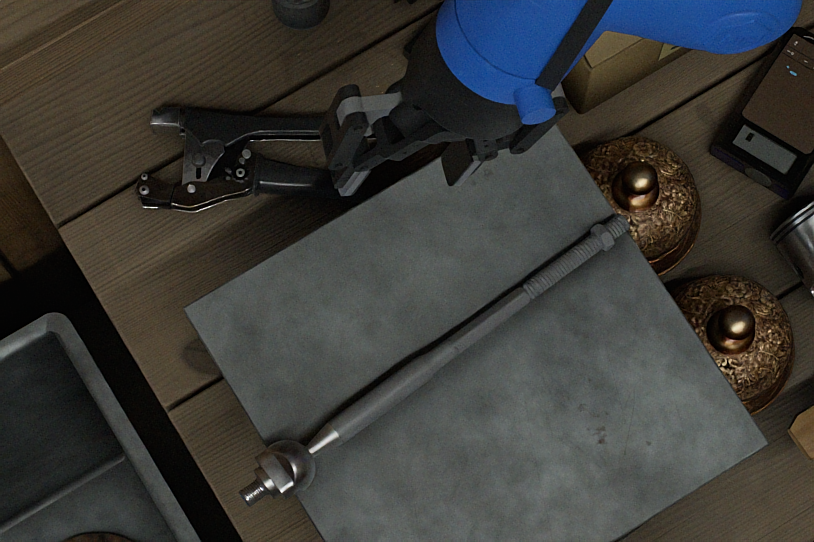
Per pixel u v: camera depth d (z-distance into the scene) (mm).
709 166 1548
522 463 1323
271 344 1344
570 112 1560
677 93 1563
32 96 1568
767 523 1484
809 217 1480
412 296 1350
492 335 1344
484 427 1329
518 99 1094
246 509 1490
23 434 2061
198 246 1538
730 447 1324
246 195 1542
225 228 1541
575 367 1338
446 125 1139
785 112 1527
